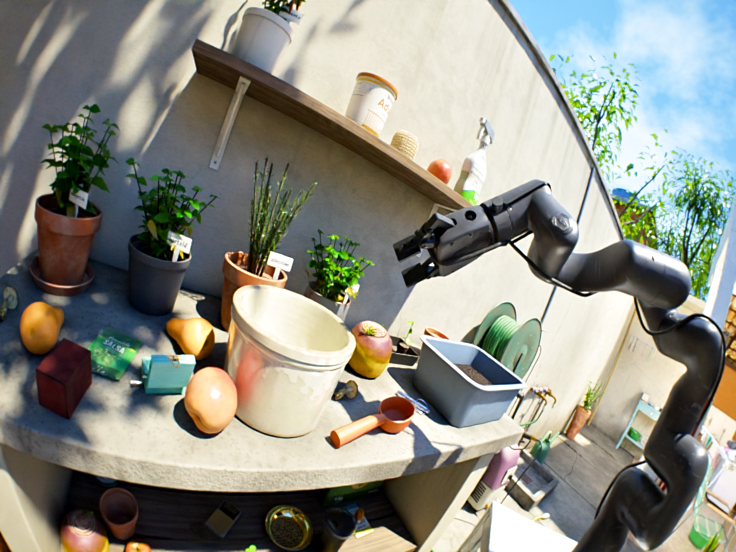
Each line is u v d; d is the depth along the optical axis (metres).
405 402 0.619
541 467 2.132
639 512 0.331
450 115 0.950
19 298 0.288
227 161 0.669
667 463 0.320
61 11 0.309
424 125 0.914
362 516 0.880
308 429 0.453
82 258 0.414
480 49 0.924
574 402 3.118
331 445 0.465
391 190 0.929
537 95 1.145
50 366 0.217
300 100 0.542
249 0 0.556
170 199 0.478
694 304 2.808
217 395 0.342
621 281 0.402
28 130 0.359
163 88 0.532
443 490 0.864
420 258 1.073
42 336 0.245
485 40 0.922
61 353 0.243
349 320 1.000
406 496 0.977
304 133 0.744
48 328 0.256
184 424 0.348
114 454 0.243
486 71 0.967
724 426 2.699
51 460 0.194
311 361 0.396
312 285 0.813
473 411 0.684
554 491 2.012
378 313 1.053
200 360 0.490
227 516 0.674
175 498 0.642
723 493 2.062
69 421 0.226
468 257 0.489
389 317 1.084
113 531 0.419
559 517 1.695
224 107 0.623
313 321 0.580
